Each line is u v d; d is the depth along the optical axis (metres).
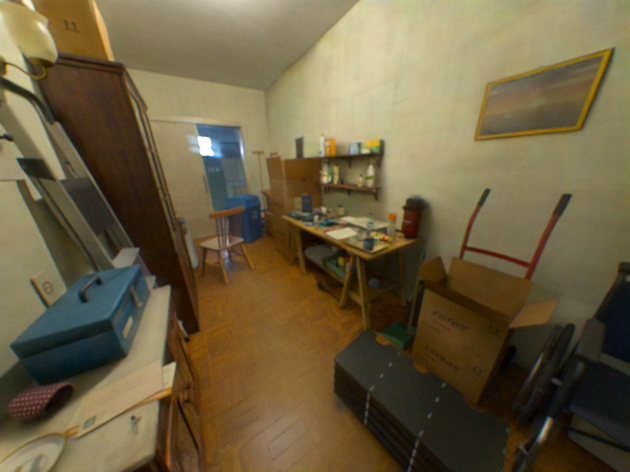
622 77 0.854
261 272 2.668
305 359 1.455
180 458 0.626
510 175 1.211
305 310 1.946
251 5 1.819
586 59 0.909
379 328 1.707
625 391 0.758
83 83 1.017
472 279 1.272
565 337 0.894
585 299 1.066
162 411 0.570
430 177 1.606
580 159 0.987
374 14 1.714
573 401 0.727
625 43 0.834
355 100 2.077
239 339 1.640
